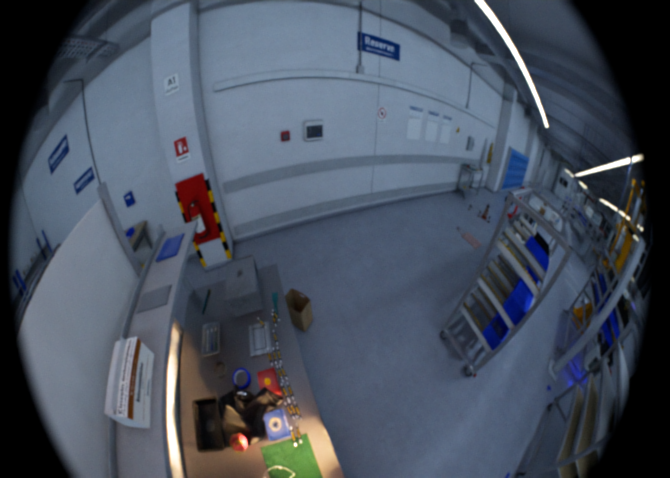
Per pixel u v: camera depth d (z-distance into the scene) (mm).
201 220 1995
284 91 2095
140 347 314
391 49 2147
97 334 250
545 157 9184
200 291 1137
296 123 2418
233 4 1079
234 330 957
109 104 823
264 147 2422
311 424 647
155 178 1830
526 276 819
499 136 4266
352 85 2367
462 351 1490
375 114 2769
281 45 1700
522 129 5019
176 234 823
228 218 2733
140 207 1866
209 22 1096
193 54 1147
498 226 991
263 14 1336
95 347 222
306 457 541
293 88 2116
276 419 612
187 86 1236
